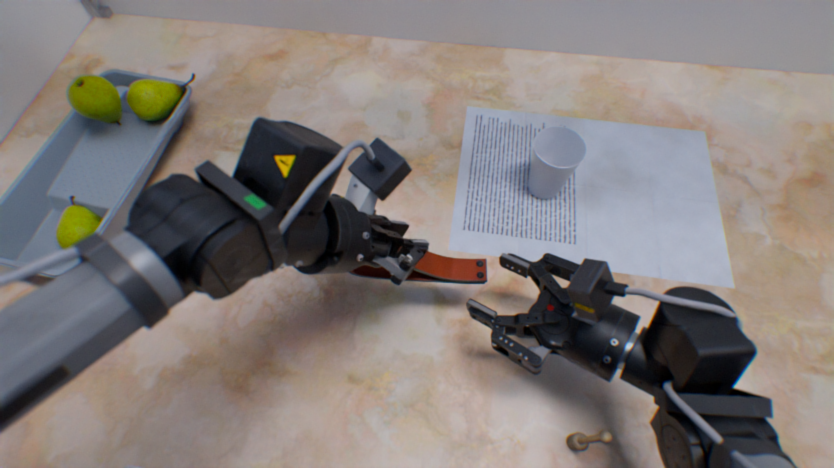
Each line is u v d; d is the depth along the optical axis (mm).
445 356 620
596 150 785
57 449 569
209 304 658
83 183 728
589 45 877
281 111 832
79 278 255
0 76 785
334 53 904
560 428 576
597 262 422
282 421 583
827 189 744
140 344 631
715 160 773
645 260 685
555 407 588
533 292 663
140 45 918
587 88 854
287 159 319
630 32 842
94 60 899
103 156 748
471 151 785
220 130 812
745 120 814
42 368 228
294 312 651
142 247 264
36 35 841
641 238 703
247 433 576
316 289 667
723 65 877
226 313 651
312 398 595
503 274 677
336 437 573
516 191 746
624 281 670
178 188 295
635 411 585
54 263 246
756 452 330
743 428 364
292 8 895
